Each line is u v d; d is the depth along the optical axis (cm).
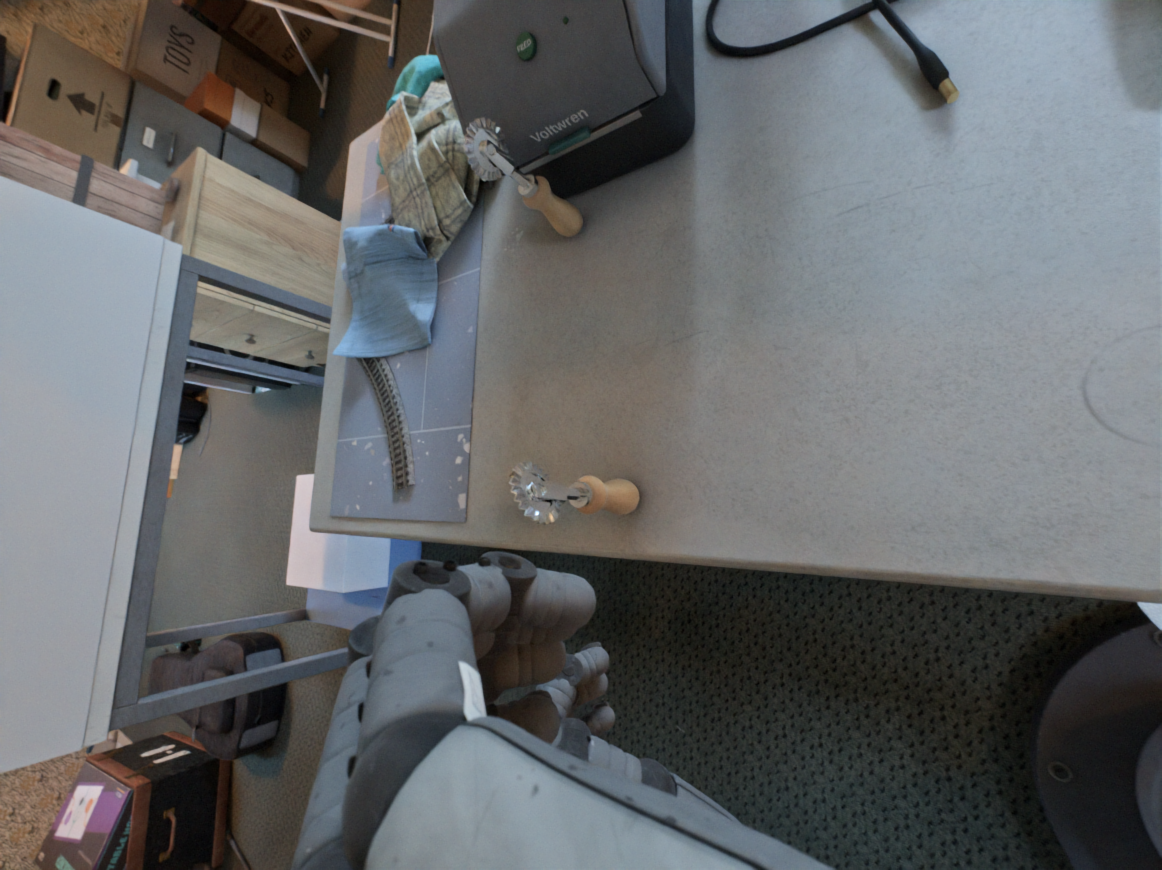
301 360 202.6
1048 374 25.5
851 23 34.0
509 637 11.4
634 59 32.0
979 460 26.6
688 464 36.1
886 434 29.3
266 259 154.1
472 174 53.1
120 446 78.1
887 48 32.4
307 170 258.7
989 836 76.7
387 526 55.5
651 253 40.6
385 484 56.6
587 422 41.8
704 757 102.5
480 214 53.9
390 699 5.5
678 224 39.6
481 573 9.2
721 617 104.6
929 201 29.8
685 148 40.2
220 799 207.3
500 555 10.4
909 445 28.5
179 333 87.5
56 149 132.2
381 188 67.0
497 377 48.9
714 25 40.4
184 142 217.4
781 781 93.9
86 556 73.6
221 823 206.0
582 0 31.7
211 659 205.4
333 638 183.9
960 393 27.5
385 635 6.9
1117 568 23.2
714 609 105.7
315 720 182.9
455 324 53.6
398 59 220.3
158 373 83.6
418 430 54.6
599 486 32.6
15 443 68.8
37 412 70.9
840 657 91.3
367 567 129.7
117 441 77.9
